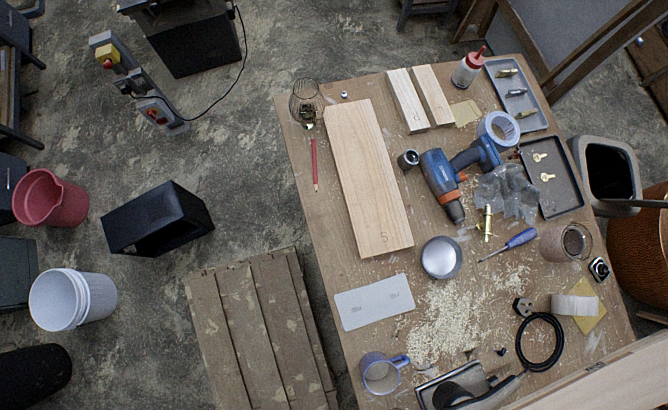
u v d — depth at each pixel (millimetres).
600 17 1020
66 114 1800
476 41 1941
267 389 1259
